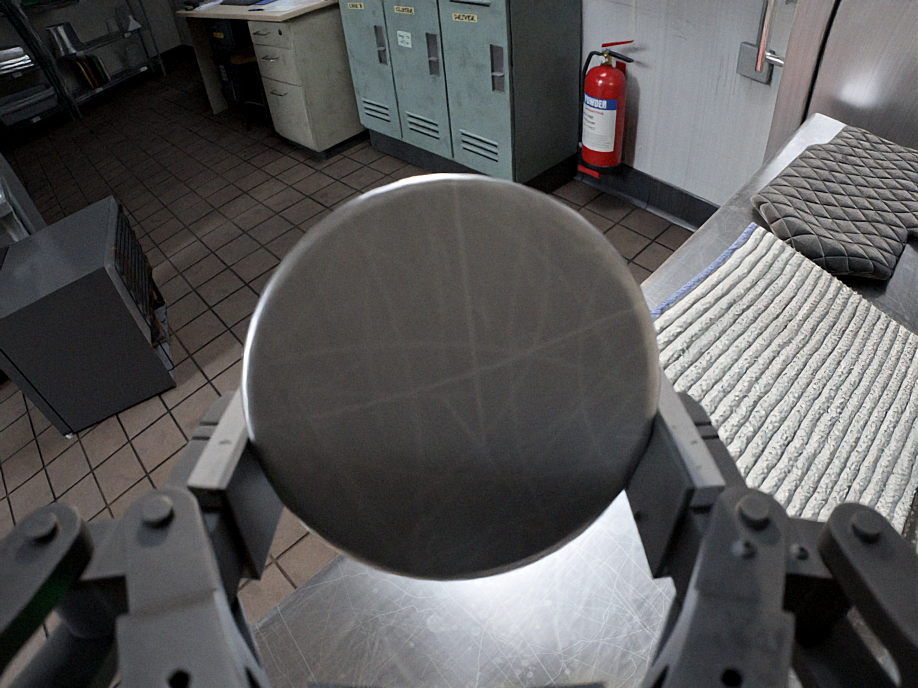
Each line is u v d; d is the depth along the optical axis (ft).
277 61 6.927
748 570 0.193
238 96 9.529
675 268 1.273
